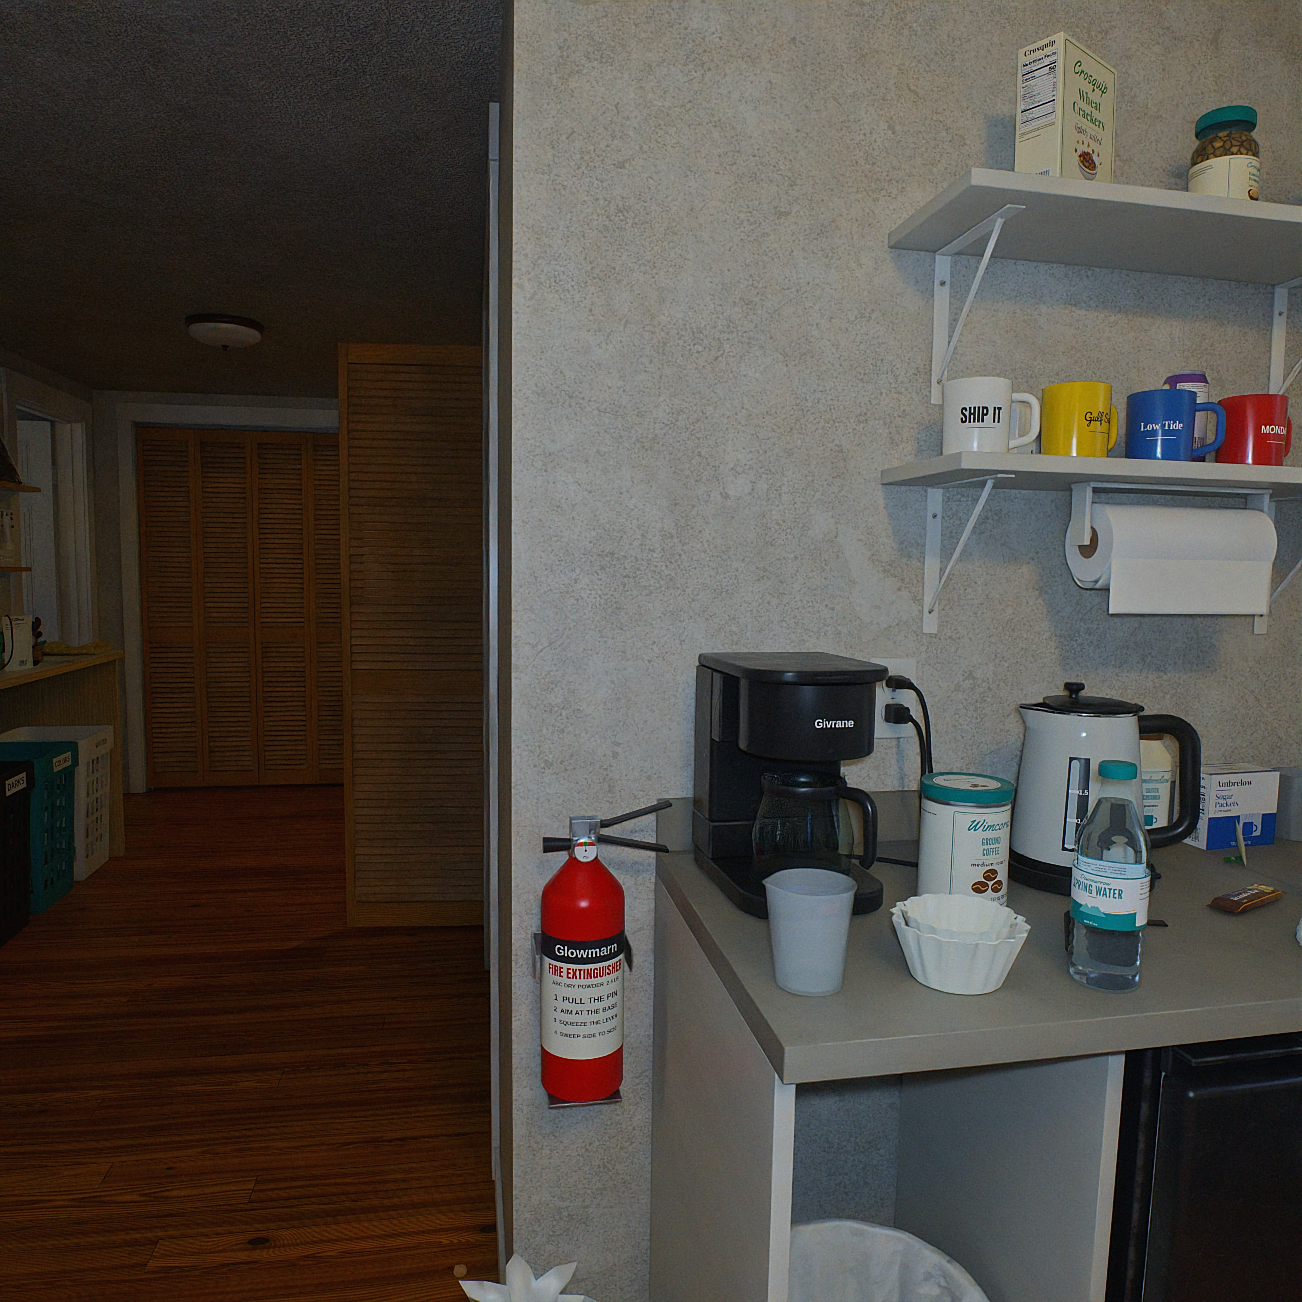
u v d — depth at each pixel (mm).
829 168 1235
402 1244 1774
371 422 3212
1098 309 1324
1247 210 1106
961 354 1292
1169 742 1410
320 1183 1947
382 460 3174
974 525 1319
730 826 1145
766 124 1214
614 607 1236
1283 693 1440
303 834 4502
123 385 4897
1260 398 1190
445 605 3332
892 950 942
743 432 1246
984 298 1291
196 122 1954
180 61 1711
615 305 1200
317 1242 1773
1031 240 1211
